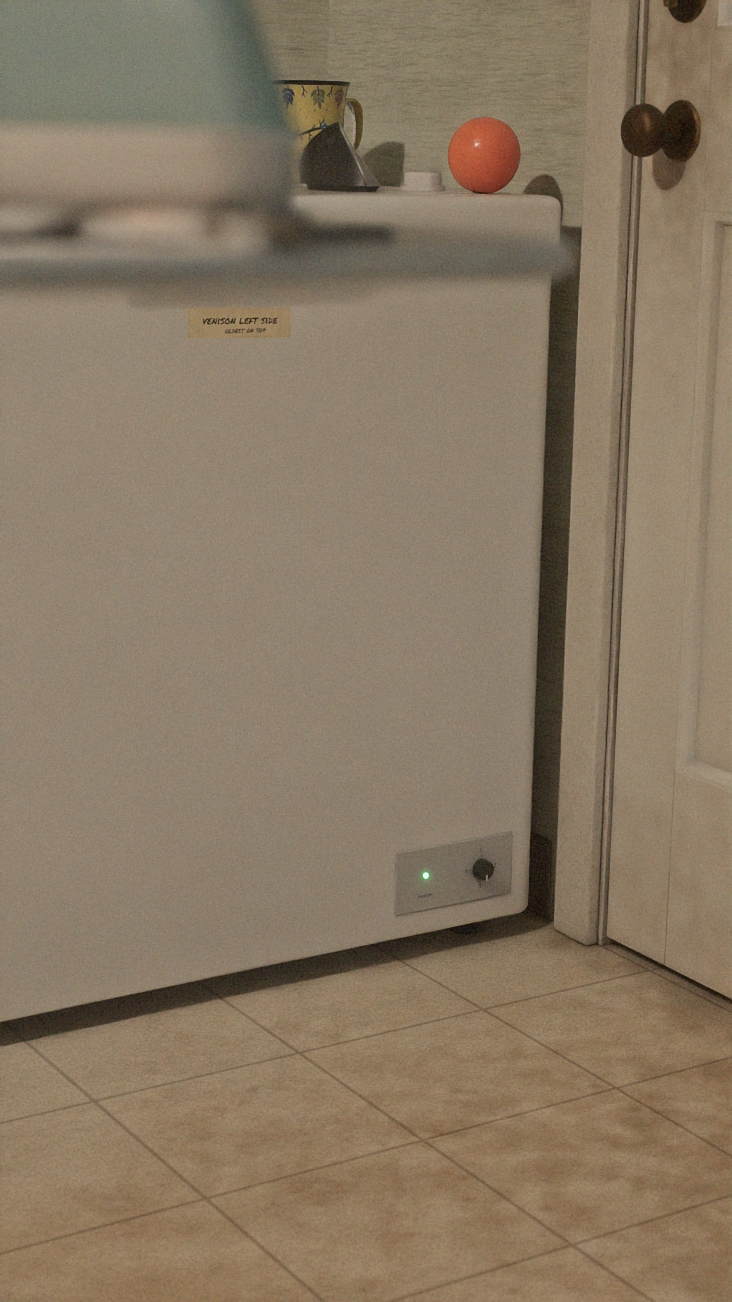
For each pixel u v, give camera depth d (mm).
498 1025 2305
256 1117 2079
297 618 2298
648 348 2354
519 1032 2288
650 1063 2217
